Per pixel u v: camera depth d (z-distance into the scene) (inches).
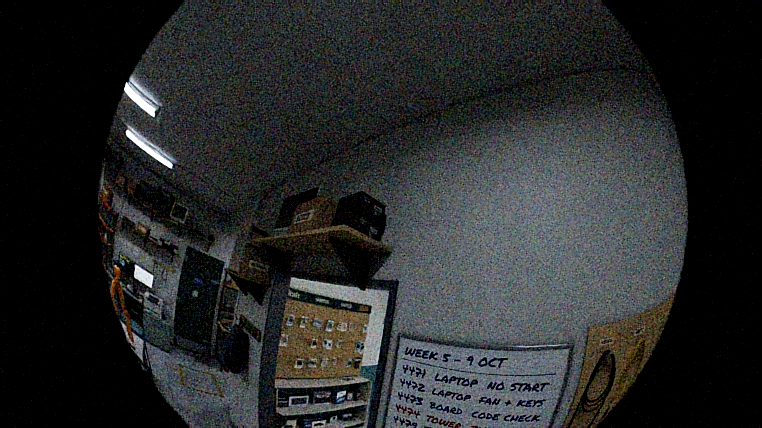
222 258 139.79
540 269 21.32
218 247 138.54
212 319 120.73
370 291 131.61
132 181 72.36
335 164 60.60
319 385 81.56
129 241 71.51
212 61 31.39
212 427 31.86
